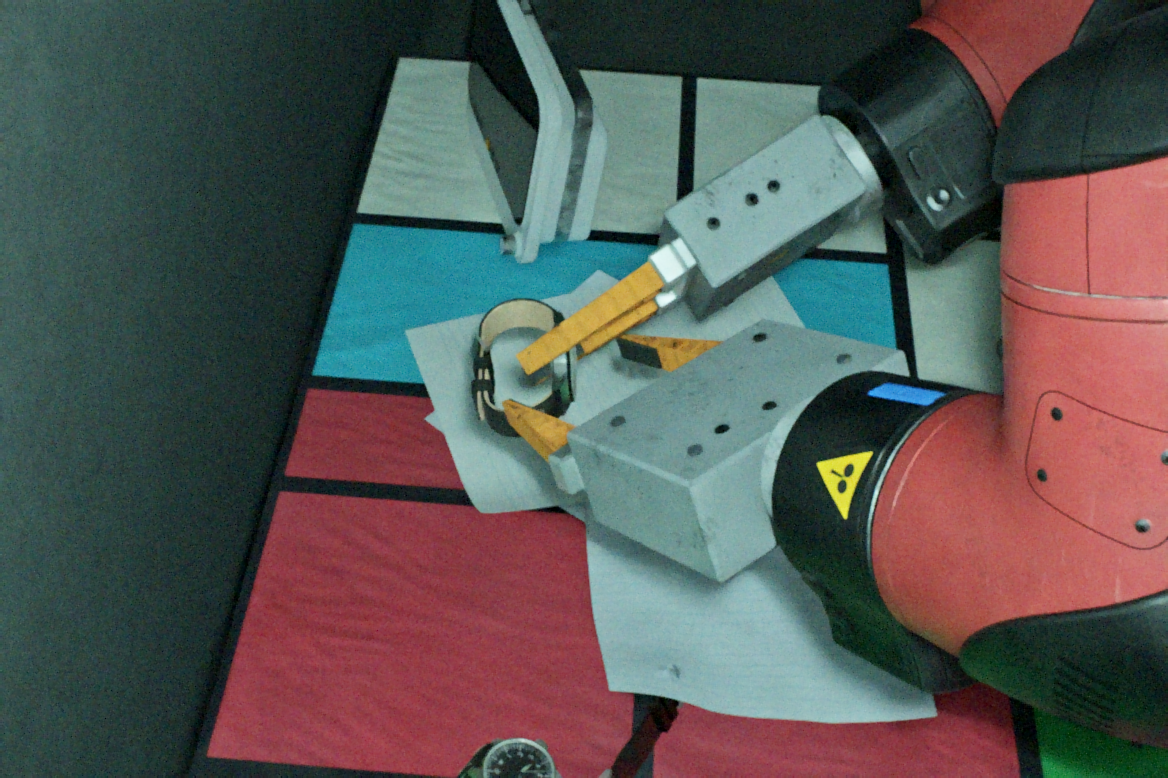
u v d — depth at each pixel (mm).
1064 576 384
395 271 1156
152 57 1318
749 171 667
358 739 875
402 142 1269
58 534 1214
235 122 1583
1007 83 683
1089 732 892
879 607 468
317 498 999
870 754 878
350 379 1075
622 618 930
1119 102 341
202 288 1527
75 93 1159
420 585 952
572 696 899
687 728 886
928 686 485
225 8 1510
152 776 1524
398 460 1024
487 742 876
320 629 927
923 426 453
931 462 439
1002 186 688
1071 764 877
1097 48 358
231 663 908
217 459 1641
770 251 664
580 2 2763
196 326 1520
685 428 547
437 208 1210
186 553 1563
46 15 1093
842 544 466
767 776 866
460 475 1015
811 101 1327
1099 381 360
